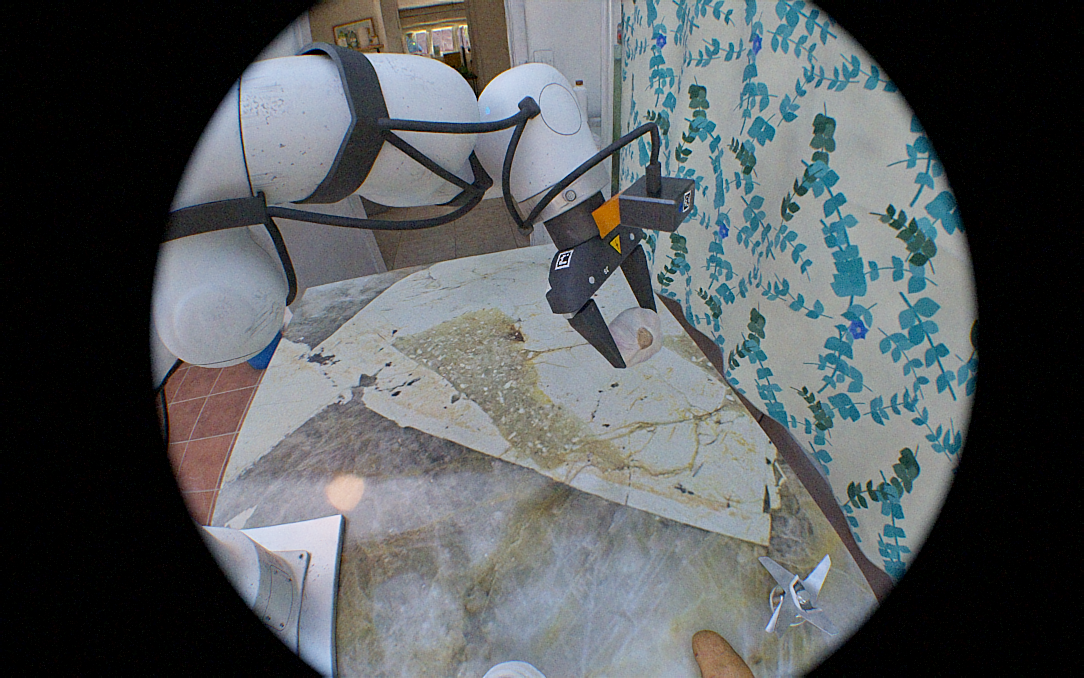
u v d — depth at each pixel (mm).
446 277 814
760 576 340
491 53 4160
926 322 267
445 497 426
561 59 1524
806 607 267
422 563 368
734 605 322
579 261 282
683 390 534
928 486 258
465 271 830
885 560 312
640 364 579
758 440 462
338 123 162
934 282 251
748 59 374
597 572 357
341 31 3473
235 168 142
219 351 171
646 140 642
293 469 456
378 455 473
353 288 803
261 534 375
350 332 679
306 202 189
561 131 244
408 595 343
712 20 407
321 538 377
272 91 140
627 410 512
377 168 189
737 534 375
